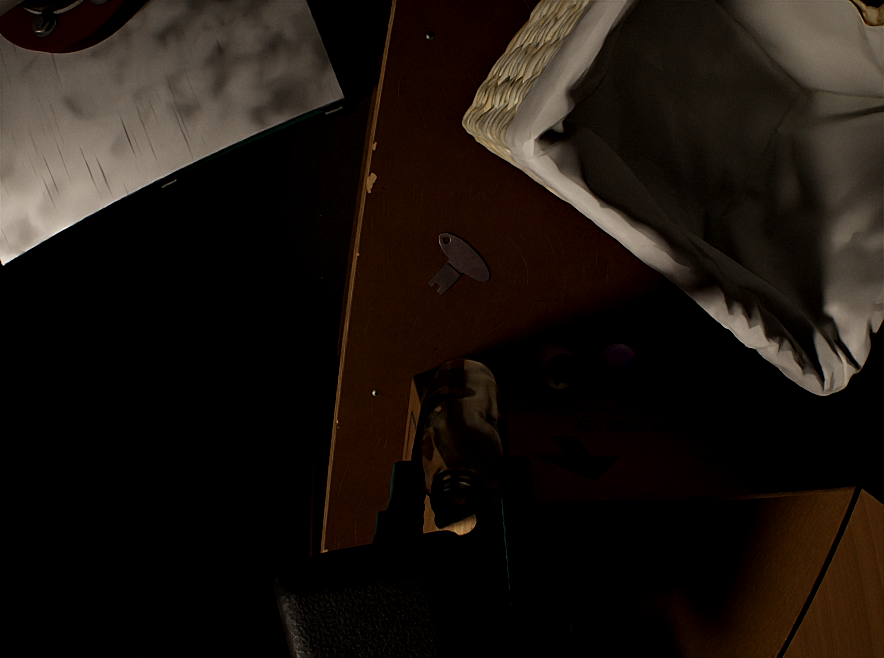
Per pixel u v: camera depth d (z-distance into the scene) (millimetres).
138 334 1403
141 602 941
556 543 615
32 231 562
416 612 78
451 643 77
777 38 446
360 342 531
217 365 1451
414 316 531
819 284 392
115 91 536
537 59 358
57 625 1040
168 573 1026
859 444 649
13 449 961
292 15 540
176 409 1467
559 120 291
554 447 450
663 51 473
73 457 1179
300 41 548
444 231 513
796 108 480
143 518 1182
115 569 1036
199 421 1477
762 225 472
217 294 1402
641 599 659
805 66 441
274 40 545
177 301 1393
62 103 530
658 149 496
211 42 536
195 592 995
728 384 592
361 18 1262
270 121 568
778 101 488
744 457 459
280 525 1598
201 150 566
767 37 451
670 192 509
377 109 481
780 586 492
